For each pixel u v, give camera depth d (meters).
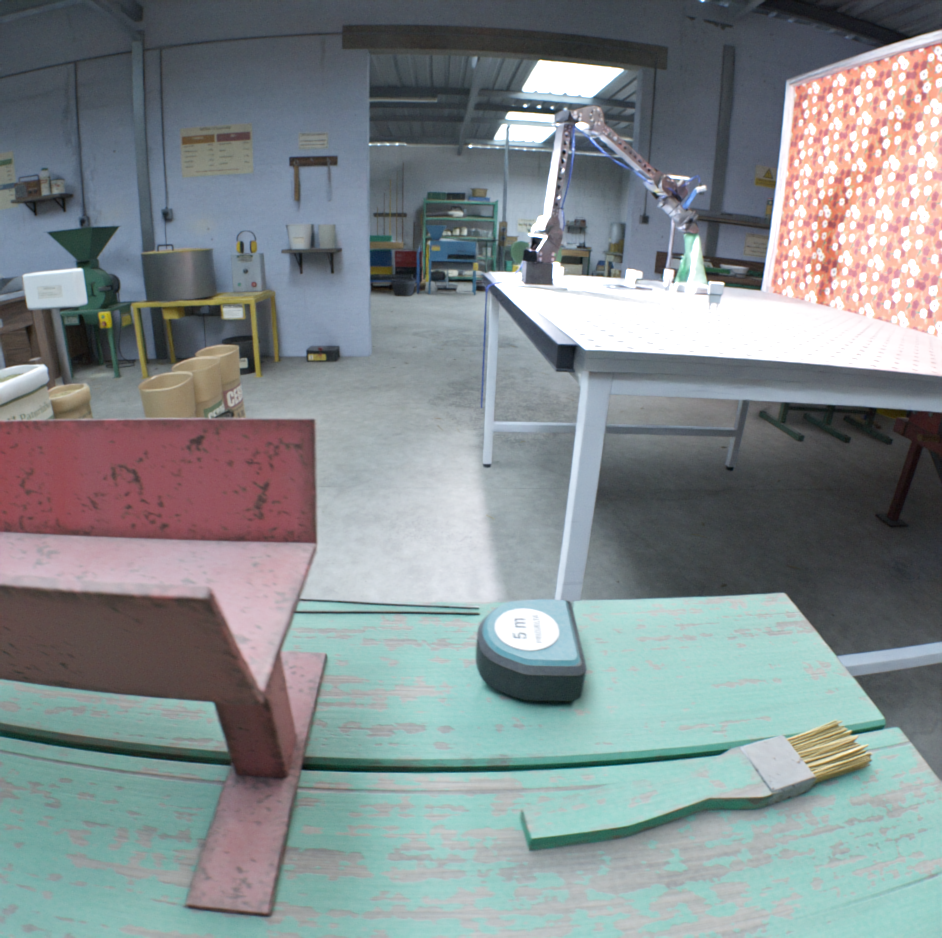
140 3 3.453
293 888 0.226
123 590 0.149
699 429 2.570
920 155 1.373
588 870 0.240
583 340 0.844
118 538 0.290
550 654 0.334
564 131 1.523
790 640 0.396
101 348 4.437
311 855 0.243
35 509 0.287
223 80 3.781
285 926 0.209
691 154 4.152
